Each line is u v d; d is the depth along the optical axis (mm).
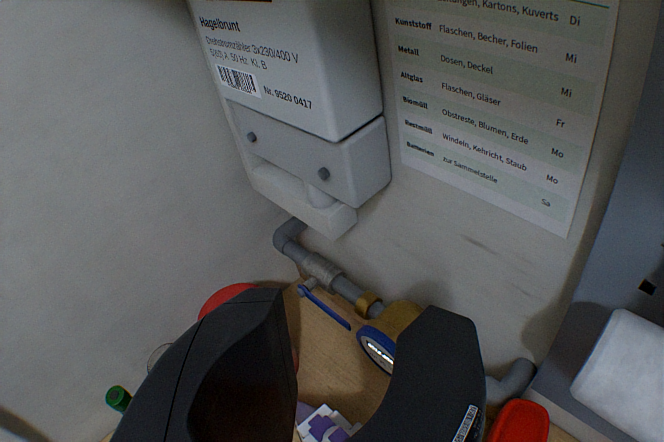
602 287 232
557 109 210
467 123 268
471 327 123
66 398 460
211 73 430
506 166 263
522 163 252
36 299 389
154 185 445
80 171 377
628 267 208
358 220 466
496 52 219
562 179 234
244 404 123
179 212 483
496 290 350
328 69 263
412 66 274
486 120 254
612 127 191
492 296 359
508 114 238
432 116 289
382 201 407
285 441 153
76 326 438
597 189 219
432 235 377
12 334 380
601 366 172
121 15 341
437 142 300
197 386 97
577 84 192
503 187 276
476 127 264
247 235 576
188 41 400
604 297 234
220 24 316
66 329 429
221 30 320
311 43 249
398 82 293
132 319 493
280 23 258
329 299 649
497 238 312
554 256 275
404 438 81
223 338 116
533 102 220
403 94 297
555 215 253
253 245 592
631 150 172
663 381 152
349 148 311
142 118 402
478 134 266
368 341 421
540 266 292
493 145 262
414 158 331
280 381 145
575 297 255
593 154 209
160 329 532
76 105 348
